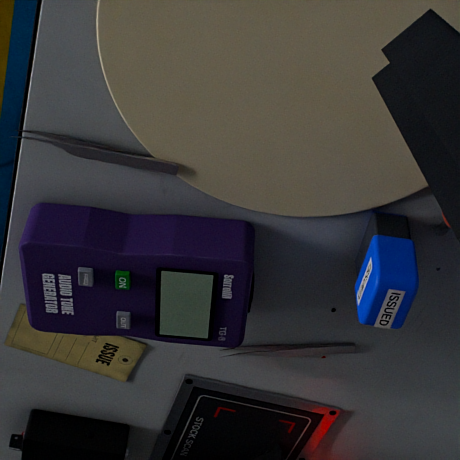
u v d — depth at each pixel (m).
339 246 0.648
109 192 0.619
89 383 0.781
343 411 0.797
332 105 0.556
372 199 0.611
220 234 0.617
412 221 0.628
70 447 0.793
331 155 0.585
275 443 0.832
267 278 0.676
